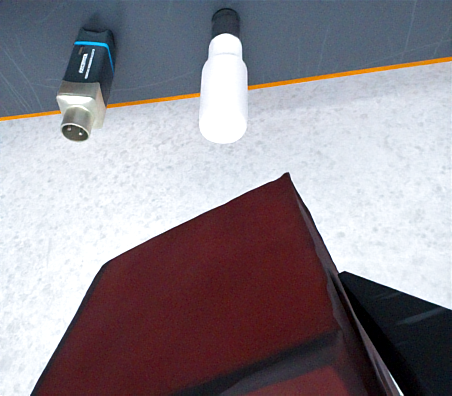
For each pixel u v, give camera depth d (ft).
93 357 0.208
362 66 1.053
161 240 0.291
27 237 1.269
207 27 0.976
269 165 1.197
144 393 0.165
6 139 1.544
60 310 1.107
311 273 0.171
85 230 1.230
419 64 1.049
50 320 1.098
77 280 1.144
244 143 1.264
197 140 1.318
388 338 0.170
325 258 0.243
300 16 0.942
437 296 0.906
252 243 0.221
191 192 1.213
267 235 0.219
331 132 1.207
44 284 1.163
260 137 1.262
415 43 0.990
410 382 0.170
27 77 1.138
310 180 1.137
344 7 0.919
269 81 1.105
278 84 1.122
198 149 1.296
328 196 1.097
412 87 1.224
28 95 1.197
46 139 1.492
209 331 0.176
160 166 1.296
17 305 1.147
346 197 1.083
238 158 1.239
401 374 0.183
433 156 1.088
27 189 1.379
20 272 1.205
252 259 0.207
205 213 0.291
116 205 1.254
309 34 0.980
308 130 1.231
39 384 0.213
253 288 0.185
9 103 1.229
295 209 0.223
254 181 1.180
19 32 1.016
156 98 1.178
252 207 0.259
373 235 1.012
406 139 1.134
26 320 1.115
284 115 1.285
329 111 1.250
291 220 0.218
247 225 0.242
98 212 1.256
